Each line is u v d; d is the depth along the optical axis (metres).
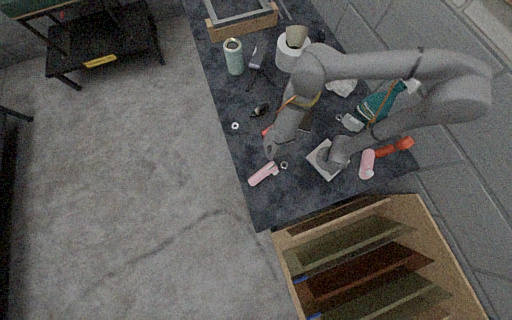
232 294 1.273
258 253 1.352
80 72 1.917
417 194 0.702
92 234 1.410
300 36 0.677
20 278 1.316
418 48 0.229
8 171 1.583
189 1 0.985
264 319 1.224
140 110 1.753
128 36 1.643
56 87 1.863
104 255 1.362
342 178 0.668
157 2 1.947
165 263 1.341
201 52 0.866
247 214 1.440
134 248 1.375
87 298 1.274
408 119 0.296
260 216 0.632
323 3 0.889
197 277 1.309
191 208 1.461
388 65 0.234
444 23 0.465
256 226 0.622
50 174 1.568
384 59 0.235
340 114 0.740
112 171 1.567
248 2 0.973
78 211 1.466
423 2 0.494
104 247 1.379
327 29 0.901
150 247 1.376
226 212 1.447
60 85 1.869
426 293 0.806
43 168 1.586
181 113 1.734
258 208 0.640
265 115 0.754
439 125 0.567
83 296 1.278
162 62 1.886
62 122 1.729
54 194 1.512
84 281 1.308
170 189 1.511
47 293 1.285
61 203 1.488
